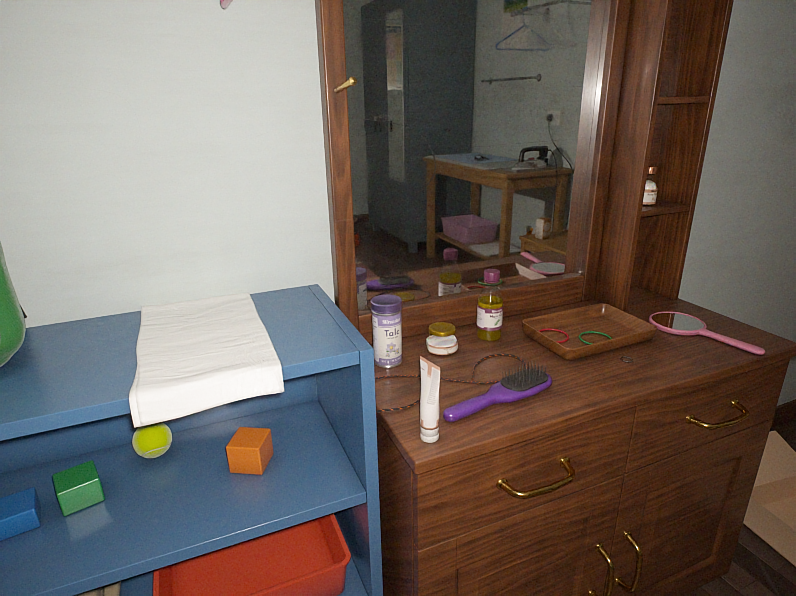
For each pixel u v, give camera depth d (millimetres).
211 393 671
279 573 1000
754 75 1344
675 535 1117
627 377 940
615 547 1034
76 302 883
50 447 923
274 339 793
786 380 1917
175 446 966
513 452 821
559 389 905
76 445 940
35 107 774
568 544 968
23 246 826
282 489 853
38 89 769
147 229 890
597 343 1006
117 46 790
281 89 902
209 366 711
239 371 688
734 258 1558
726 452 1087
